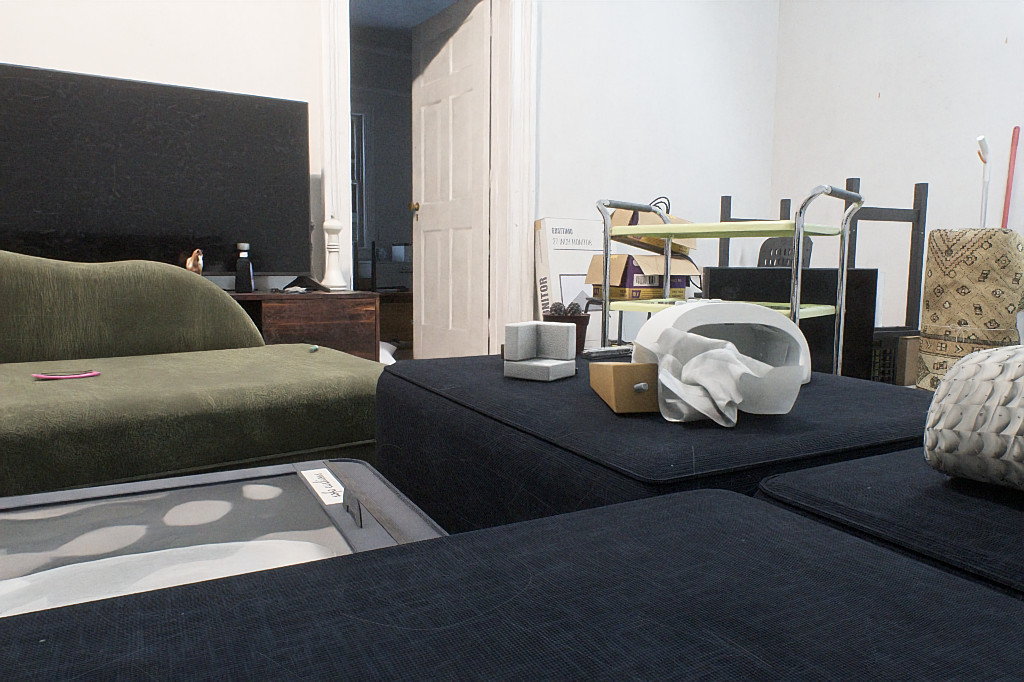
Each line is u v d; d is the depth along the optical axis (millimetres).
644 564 366
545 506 653
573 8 3620
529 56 3455
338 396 1213
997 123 3487
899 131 3891
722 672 267
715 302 935
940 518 448
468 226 3756
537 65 3532
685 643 287
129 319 1473
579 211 3761
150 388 1117
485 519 765
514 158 3484
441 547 398
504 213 3537
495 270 3617
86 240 2357
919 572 369
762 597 328
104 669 268
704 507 461
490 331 3707
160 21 2611
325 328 2572
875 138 4006
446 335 4012
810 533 420
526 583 345
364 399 1241
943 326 2892
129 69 2571
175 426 1053
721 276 2761
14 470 934
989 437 463
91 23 2494
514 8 3410
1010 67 3429
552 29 3562
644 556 377
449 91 3848
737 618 307
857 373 3064
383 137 7124
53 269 1394
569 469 624
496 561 374
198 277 1569
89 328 1431
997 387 469
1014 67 3414
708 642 288
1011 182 3410
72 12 2461
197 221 2527
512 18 3408
